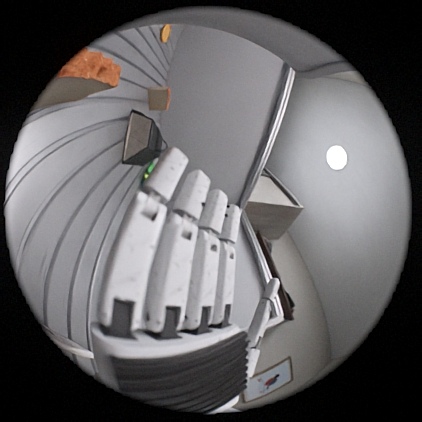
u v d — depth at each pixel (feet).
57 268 0.178
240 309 1.516
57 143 0.169
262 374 0.945
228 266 0.242
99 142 0.433
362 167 1.752
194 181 0.223
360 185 1.969
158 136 1.012
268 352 1.636
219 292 0.207
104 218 0.606
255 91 1.411
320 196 3.931
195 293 0.166
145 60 0.401
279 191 4.973
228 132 1.962
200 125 1.828
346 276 2.101
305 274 3.921
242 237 2.653
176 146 2.032
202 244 0.214
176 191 2.704
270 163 7.385
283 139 5.941
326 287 2.839
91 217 0.468
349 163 2.325
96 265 0.475
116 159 0.676
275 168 6.928
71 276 0.248
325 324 1.890
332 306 2.124
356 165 2.014
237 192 2.944
